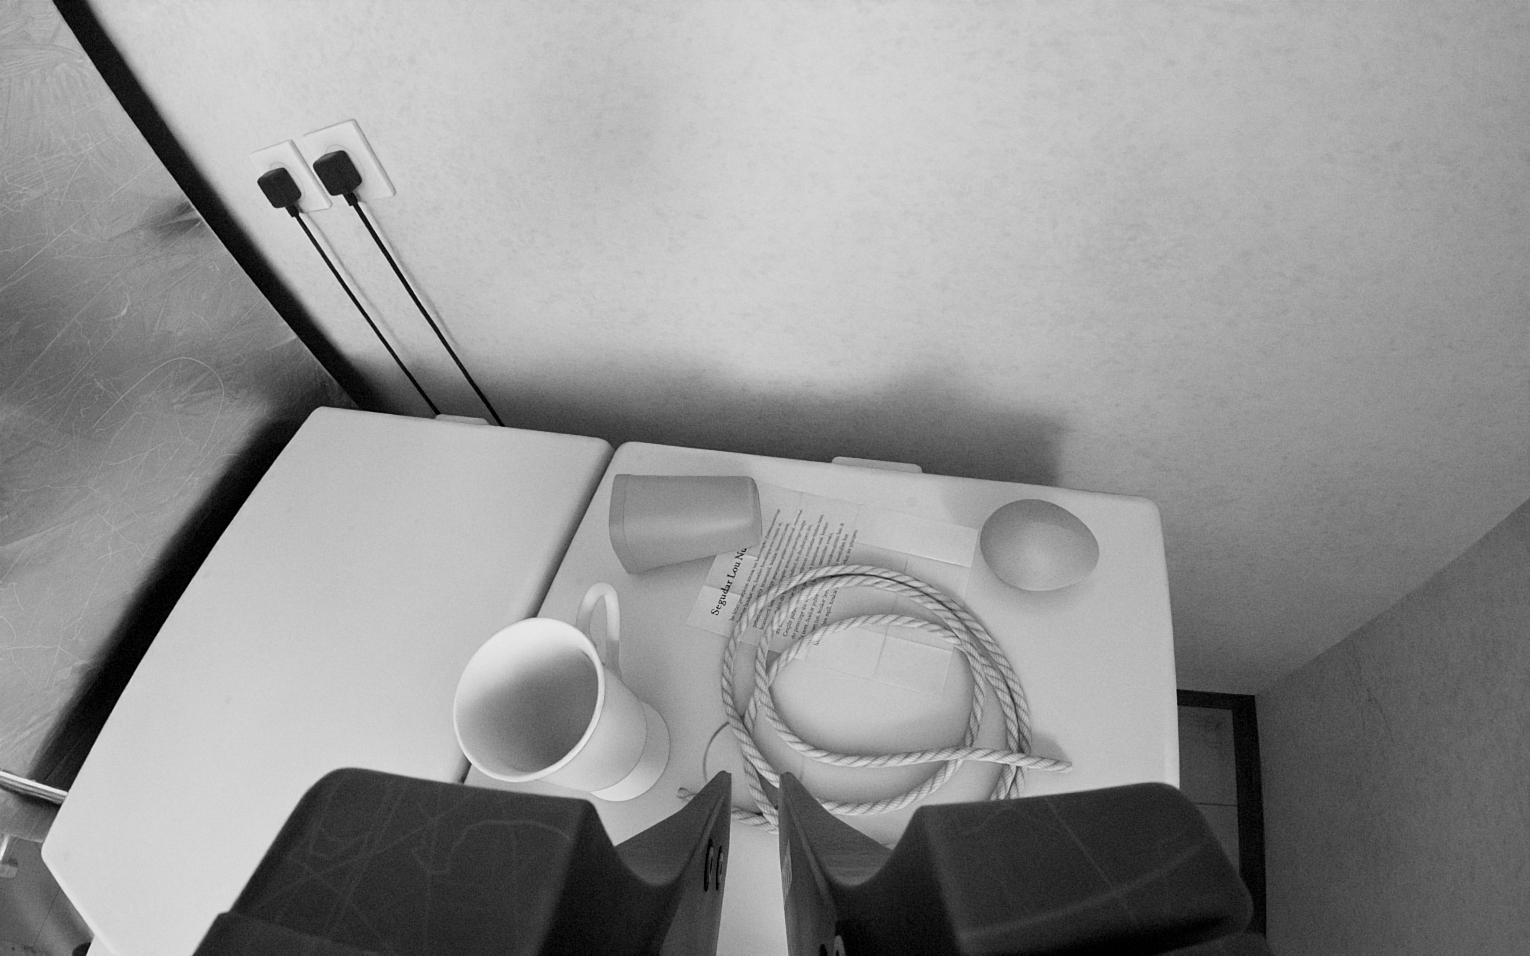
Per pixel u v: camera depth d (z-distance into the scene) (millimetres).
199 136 493
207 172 536
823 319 527
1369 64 242
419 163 480
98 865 310
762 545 437
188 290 510
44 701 371
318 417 631
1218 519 599
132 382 463
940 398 568
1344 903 568
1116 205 371
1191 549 655
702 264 509
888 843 297
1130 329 447
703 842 79
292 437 621
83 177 380
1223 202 343
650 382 659
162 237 471
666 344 603
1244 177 325
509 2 350
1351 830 605
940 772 316
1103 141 340
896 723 344
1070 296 440
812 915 68
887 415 607
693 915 68
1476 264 297
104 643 437
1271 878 752
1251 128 300
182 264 498
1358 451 464
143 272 458
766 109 384
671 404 682
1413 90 241
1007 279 445
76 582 412
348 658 421
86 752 405
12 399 349
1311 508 542
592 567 446
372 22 372
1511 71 204
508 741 285
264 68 416
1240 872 840
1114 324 448
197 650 442
